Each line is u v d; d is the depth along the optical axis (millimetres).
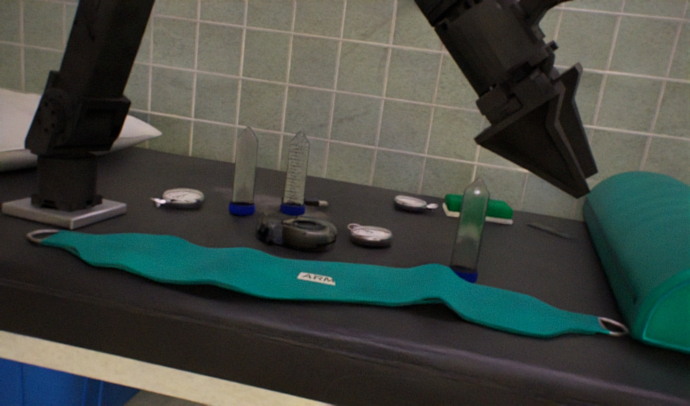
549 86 375
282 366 495
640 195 836
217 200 849
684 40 1095
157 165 1031
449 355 472
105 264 541
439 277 592
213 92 1293
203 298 513
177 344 510
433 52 1117
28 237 589
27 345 567
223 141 1313
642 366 492
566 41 1133
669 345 515
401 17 1183
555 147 395
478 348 484
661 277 529
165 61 1300
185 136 1328
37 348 566
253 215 795
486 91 429
